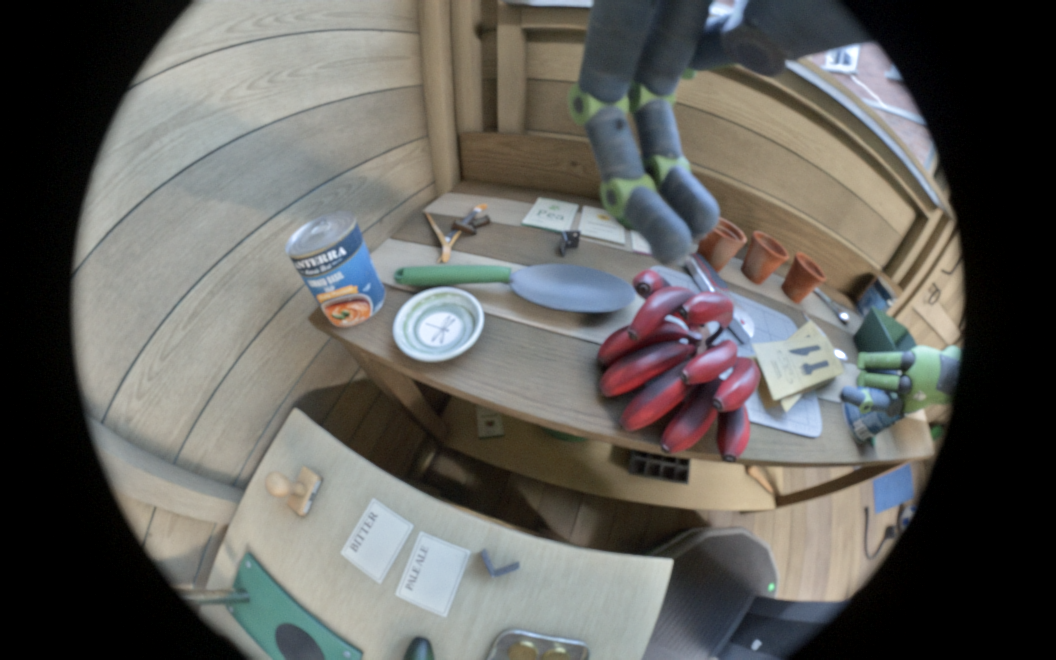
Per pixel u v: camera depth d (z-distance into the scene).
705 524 0.647
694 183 0.067
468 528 0.218
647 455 0.668
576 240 0.385
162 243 0.104
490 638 0.125
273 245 0.259
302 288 0.327
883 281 0.244
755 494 0.539
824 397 0.196
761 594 0.250
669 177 0.072
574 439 0.722
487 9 0.321
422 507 0.230
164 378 0.115
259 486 0.197
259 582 0.097
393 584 0.160
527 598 0.162
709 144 0.393
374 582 0.156
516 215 0.461
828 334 0.272
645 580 0.165
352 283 0.249
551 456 0.724
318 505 0.206
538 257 0.374
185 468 0.119
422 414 0.561
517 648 0.113
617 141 0.072
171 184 0.095
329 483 0.230
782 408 0.197
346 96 0.273
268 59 0.131
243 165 0.177
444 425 0.713
